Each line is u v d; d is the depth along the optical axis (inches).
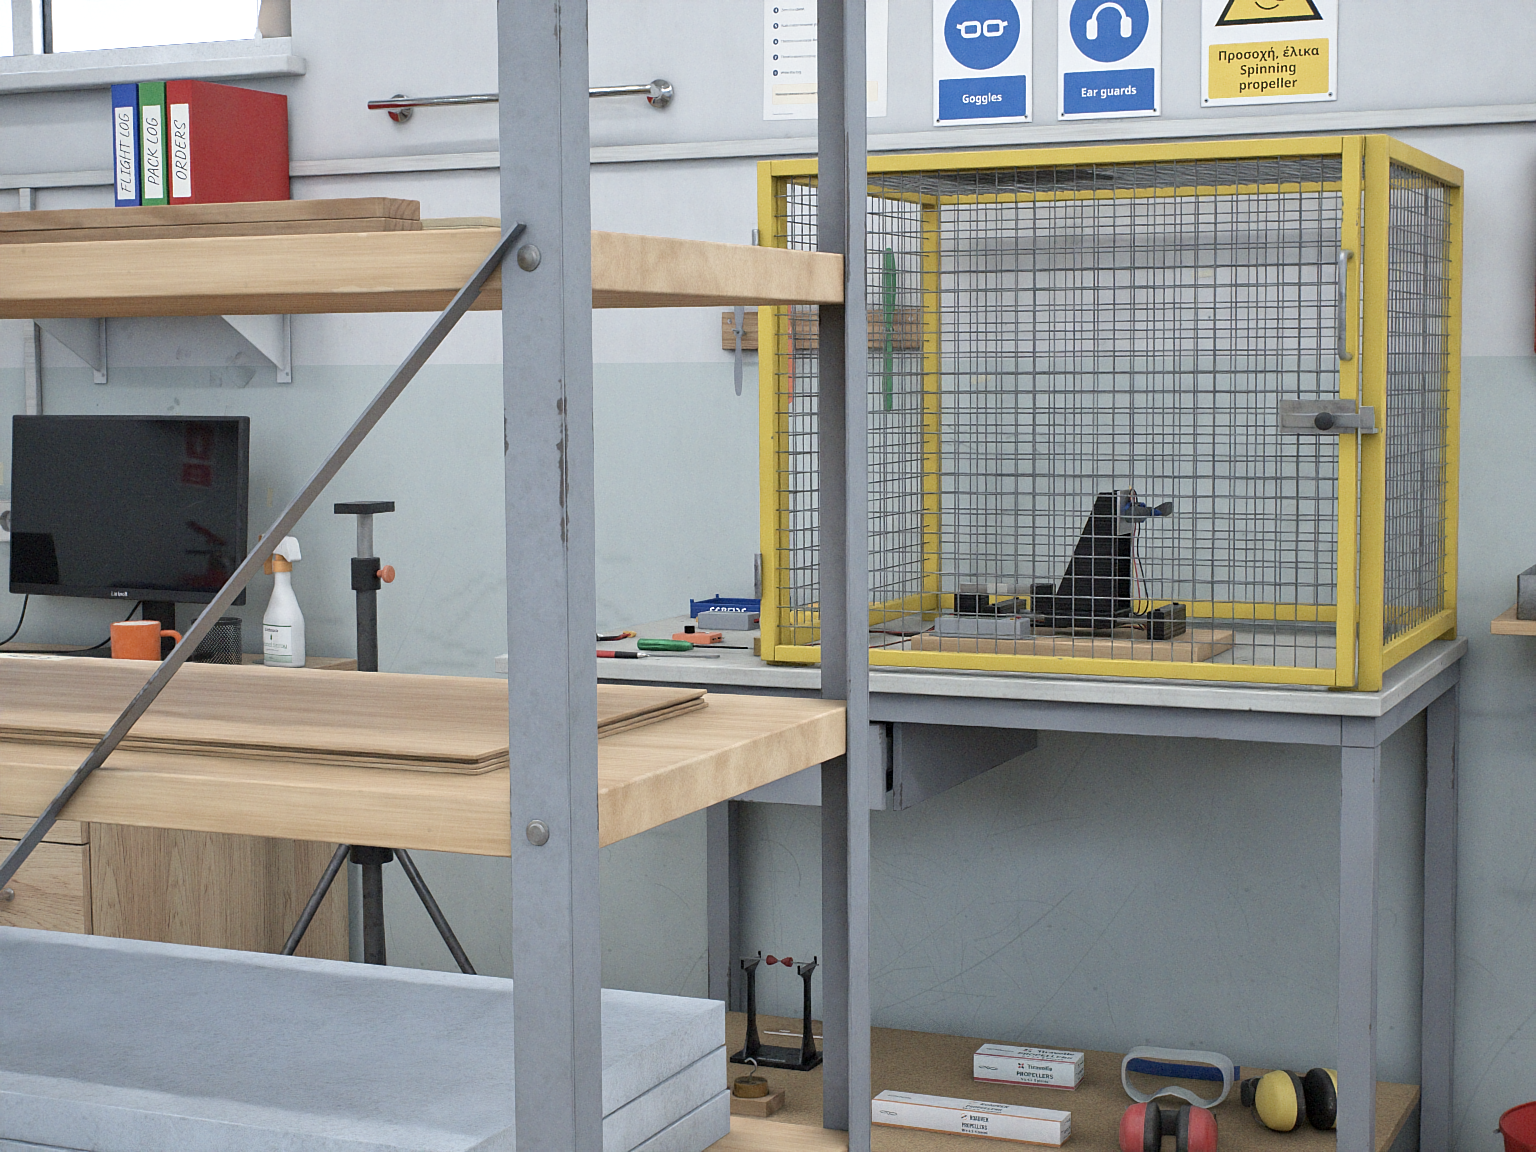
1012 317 150.62
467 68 164.39
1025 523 151.34
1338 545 116.31
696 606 153.35
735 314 155.86
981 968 154.85
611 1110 61.45
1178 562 144.74
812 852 158.88
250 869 160.66
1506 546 140.00
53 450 172.48
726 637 142.67
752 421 158.13
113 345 177.84
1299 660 129.75
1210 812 148.14
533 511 50.88
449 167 164.83
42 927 147.03
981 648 133.12
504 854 51.98
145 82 173.11
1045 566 151.05
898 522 145.62
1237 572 146.31
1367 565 116.69
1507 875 141.44
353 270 52.31
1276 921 147.06
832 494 66.35
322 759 56.49
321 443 171.39
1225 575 146.61
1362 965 117.52
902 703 125.89
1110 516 121.00
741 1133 67.45
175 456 166.88
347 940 171.25
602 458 162.68
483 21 163.62
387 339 168.57
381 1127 56.59
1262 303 144.43
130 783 55.77
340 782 54.03
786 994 160.44
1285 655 131.99
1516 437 139.30
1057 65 148.22
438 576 168.46
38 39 182.73
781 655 128.30
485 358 165.62
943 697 124.97
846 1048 67.50
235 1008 67.20
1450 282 136.82
